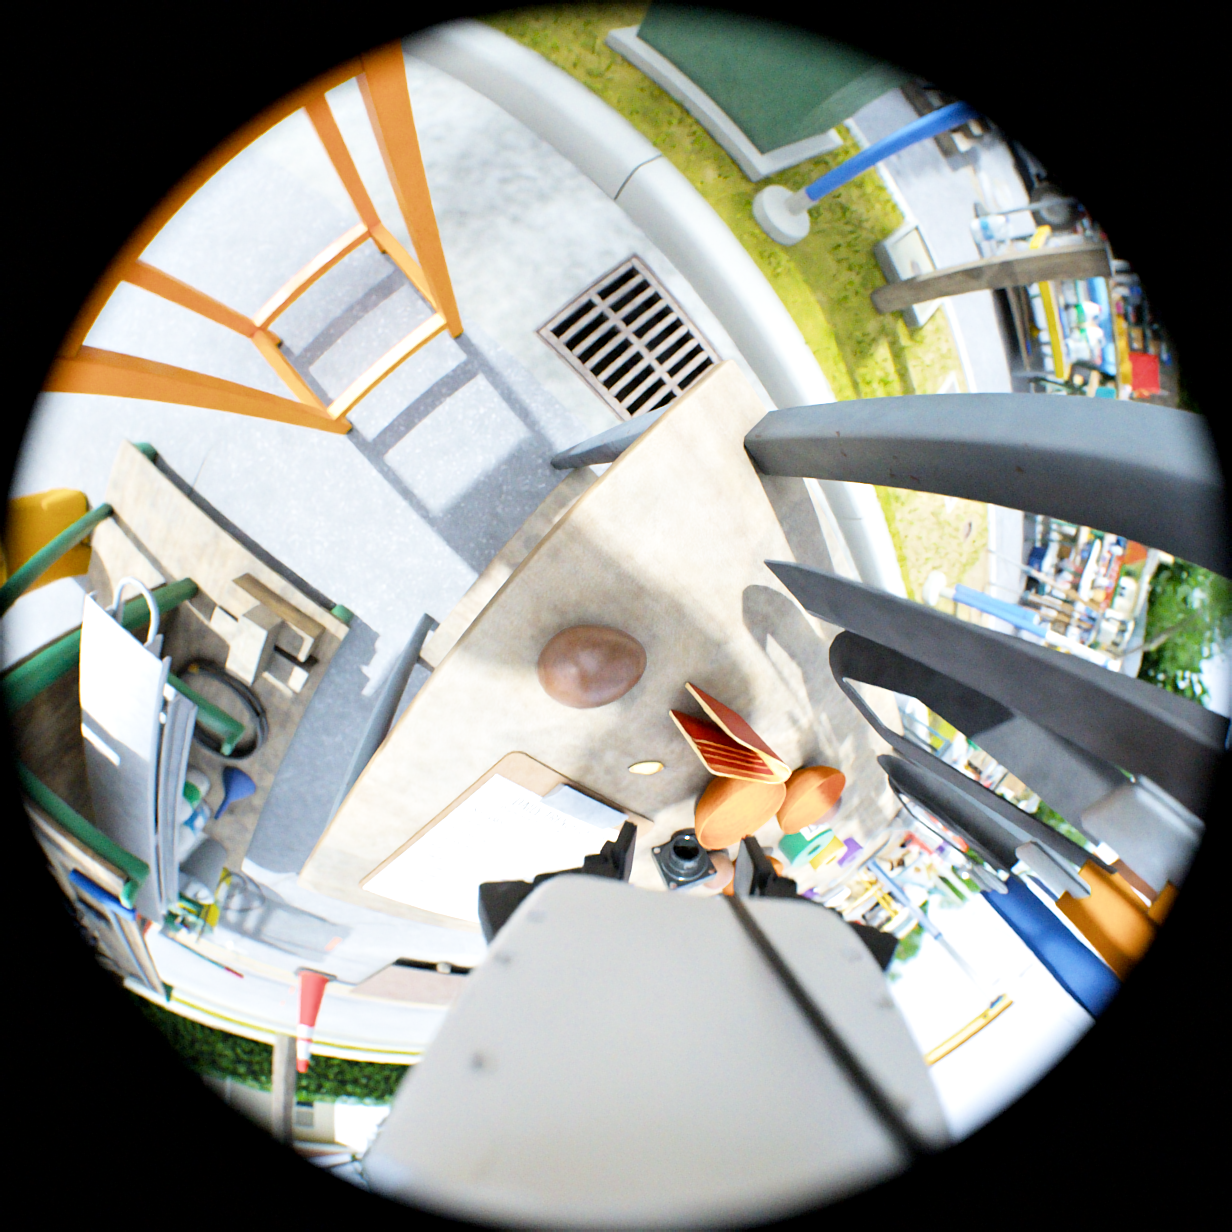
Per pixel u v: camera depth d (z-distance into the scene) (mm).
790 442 195
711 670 317
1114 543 3105
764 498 264
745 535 272
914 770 430
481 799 291
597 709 294
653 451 224
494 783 288
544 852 349
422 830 287
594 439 522
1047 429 65
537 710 276
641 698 304
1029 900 192
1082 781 97
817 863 611
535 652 256
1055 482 70
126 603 445
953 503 1451
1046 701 70
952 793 369
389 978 1766
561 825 337
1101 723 51
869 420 142
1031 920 177
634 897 87
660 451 226
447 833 296
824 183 477
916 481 135
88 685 236
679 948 62
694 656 304
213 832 908
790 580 189
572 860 371
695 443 230
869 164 355
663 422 219
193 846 808
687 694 319
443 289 497
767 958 54
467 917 371
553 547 230
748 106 385
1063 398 62
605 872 114
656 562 258
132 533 499
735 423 232
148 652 287
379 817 270
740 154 531
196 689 732
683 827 417
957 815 339
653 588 265
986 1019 1163
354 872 289
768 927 71
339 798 379
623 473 225
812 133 463
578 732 298
